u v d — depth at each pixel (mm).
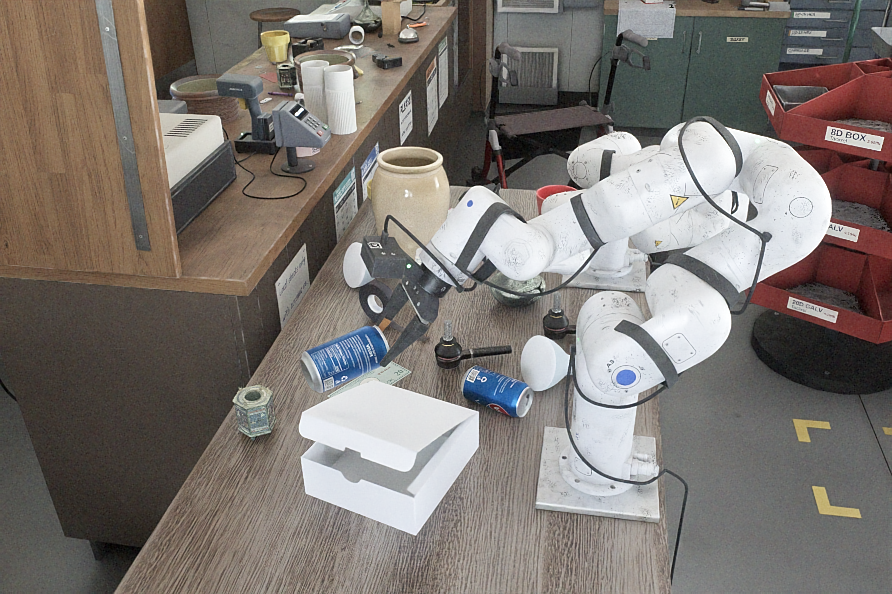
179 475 1964
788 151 1097
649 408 1480
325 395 1531
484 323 1733
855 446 2552
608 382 1100
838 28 4768
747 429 2630
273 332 1887
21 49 1501
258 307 1787
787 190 1029
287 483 1333
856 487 2400
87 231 1635
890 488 2394
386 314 1235
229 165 2047
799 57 4727
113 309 1743
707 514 2321
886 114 2443
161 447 1927
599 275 1862
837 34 4631
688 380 2858
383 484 1326
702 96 4698
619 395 1117
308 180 2082
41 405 1927
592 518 1255
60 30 1472
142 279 1689
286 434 1437
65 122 1545
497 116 3408
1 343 1850
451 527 1245
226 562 1195
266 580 1166
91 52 1479
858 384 2753
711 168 1038
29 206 1635
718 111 4725
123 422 1908
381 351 1190
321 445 1317
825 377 2776
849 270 2702
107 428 1927
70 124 1545
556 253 1202
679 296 1068
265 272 1747
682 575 2140
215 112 2437
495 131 3304
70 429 1951
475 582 1156
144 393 1849
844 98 2455
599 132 3502
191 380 1805
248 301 1731
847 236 2428
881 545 2213
